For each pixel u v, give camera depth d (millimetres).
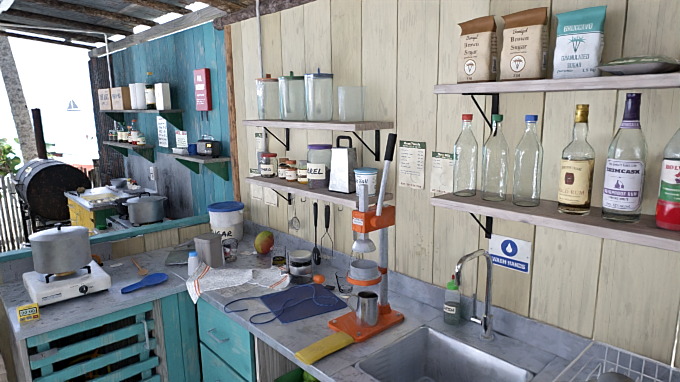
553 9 1309
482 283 1616
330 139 2132
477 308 1621
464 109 1572
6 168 7073
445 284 1742
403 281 1875
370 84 1891
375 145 1905
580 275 1357
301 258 1983
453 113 1608
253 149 2668
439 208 1713
